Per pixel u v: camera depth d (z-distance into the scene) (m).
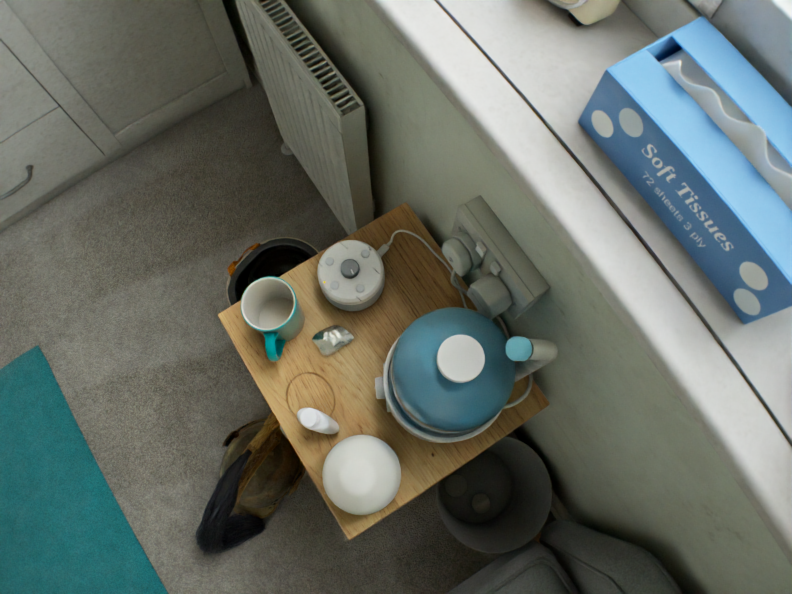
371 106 0.840
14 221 1.483
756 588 0.539
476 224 0.646
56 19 1.035
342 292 0.780
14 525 1.246
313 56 0.790
